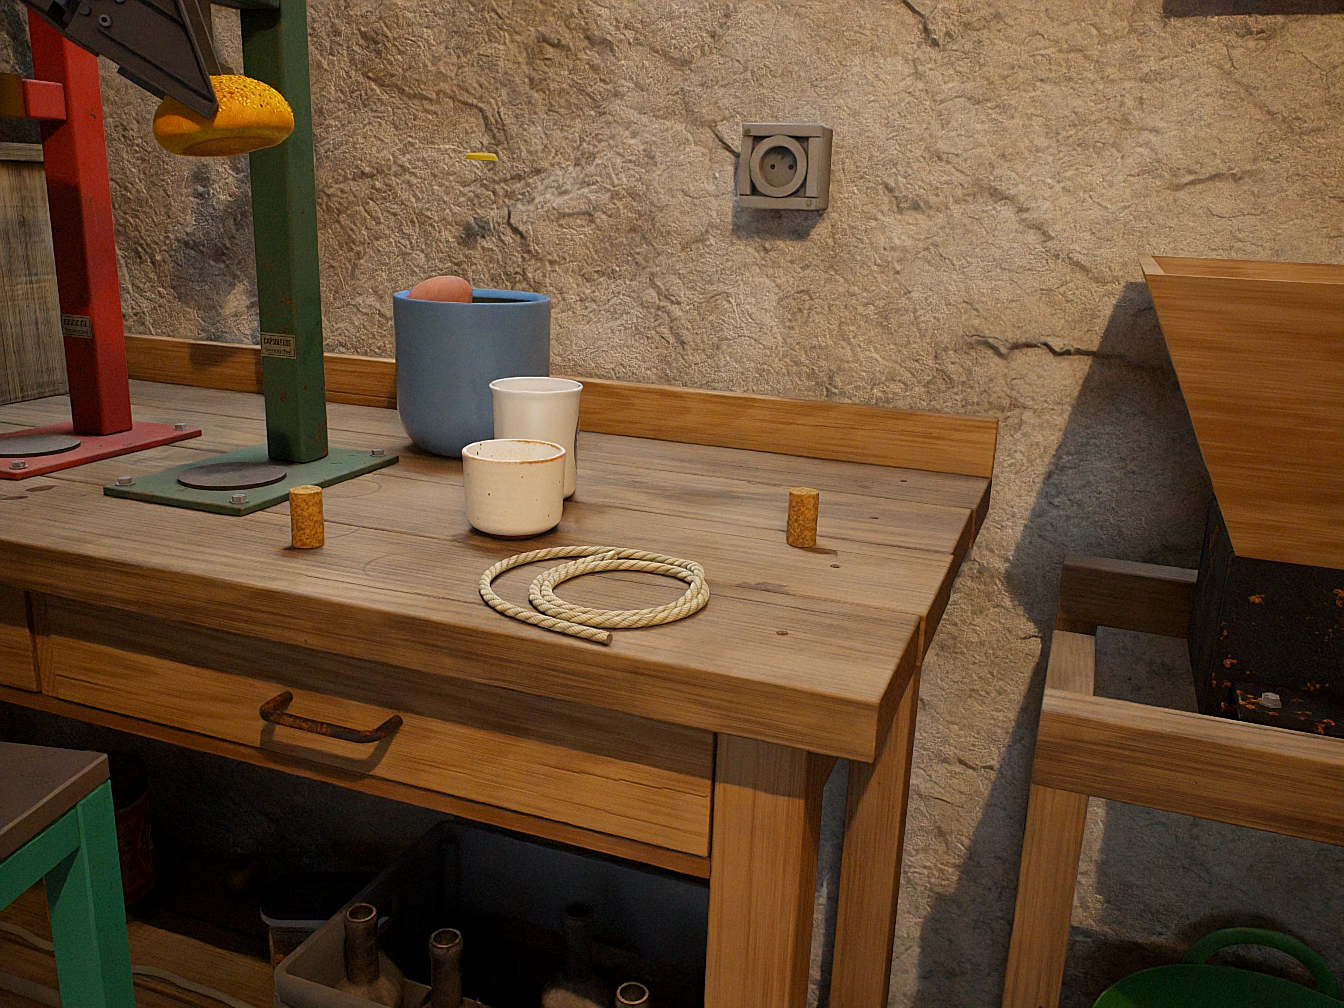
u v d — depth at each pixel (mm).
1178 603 1080
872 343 1190
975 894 1306
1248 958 1203
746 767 709
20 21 1496
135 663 884
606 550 850
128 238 1526
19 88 1010
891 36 1117
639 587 790
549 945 1556
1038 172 1097
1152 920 1232
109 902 653
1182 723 770
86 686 911
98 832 638
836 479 1119
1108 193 1079
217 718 866
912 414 1159
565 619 717
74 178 1084
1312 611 800
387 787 826
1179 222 1064
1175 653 1157
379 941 1193
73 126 1072
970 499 1061
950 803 1284
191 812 1752
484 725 775
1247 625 818
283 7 965
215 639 847
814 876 767
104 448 1103
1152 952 1242
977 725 1252
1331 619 797
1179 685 1165
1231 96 1026
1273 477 766
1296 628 806
